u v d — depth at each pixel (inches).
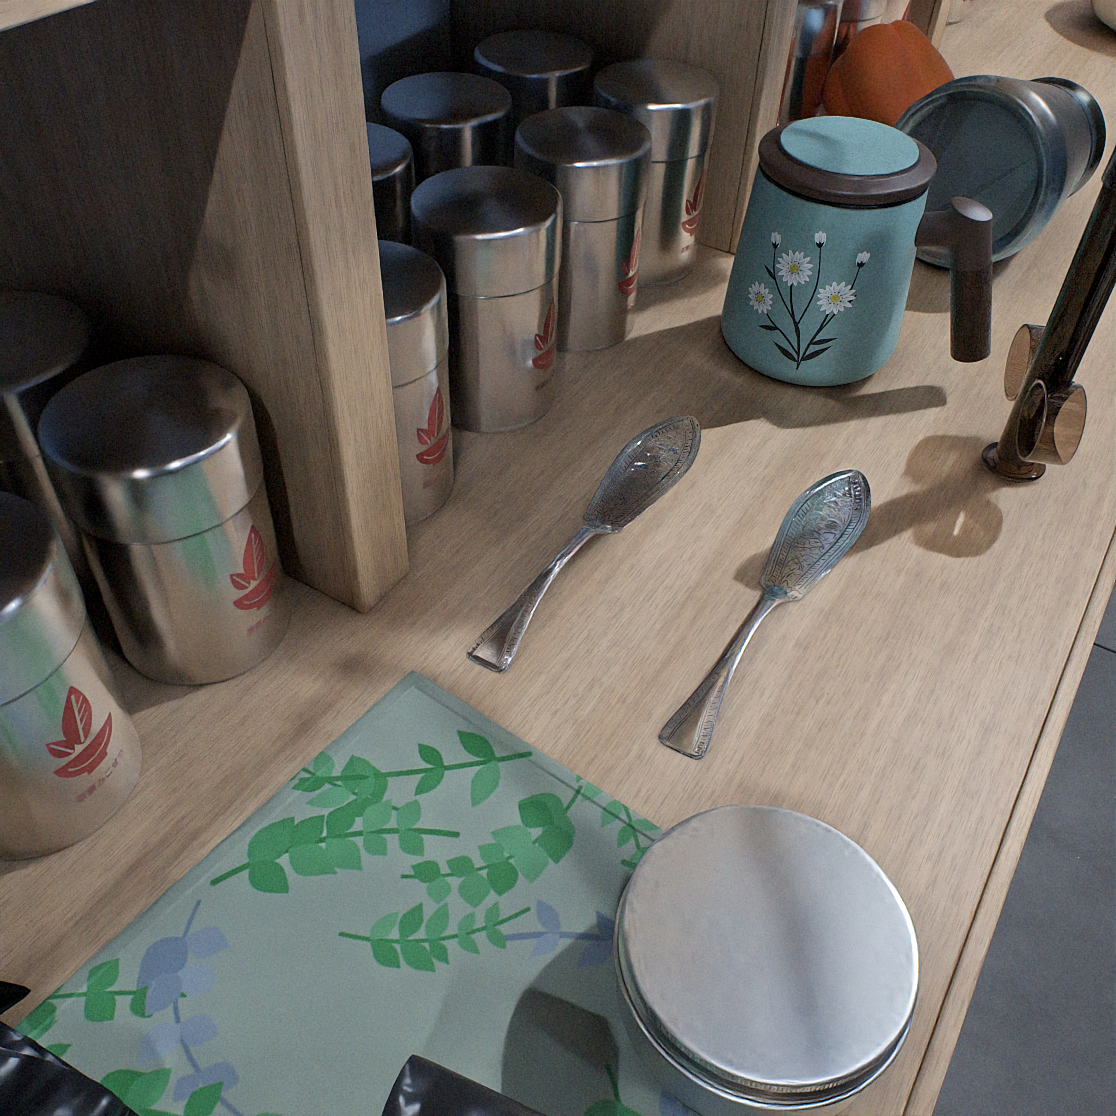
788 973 11.38
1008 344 23.10
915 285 24.78
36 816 13.25
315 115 11.71
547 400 20.66
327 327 13.31
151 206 13.67
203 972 12.72
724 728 15.57
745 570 17.92
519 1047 12.21
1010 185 23.62
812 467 19.92
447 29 26.00
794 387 21.74
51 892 13.47
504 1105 9.38
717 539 18.44
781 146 19.66
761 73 22.64
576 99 23.31
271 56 11.12
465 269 17.95
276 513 16.53
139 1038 12.17
